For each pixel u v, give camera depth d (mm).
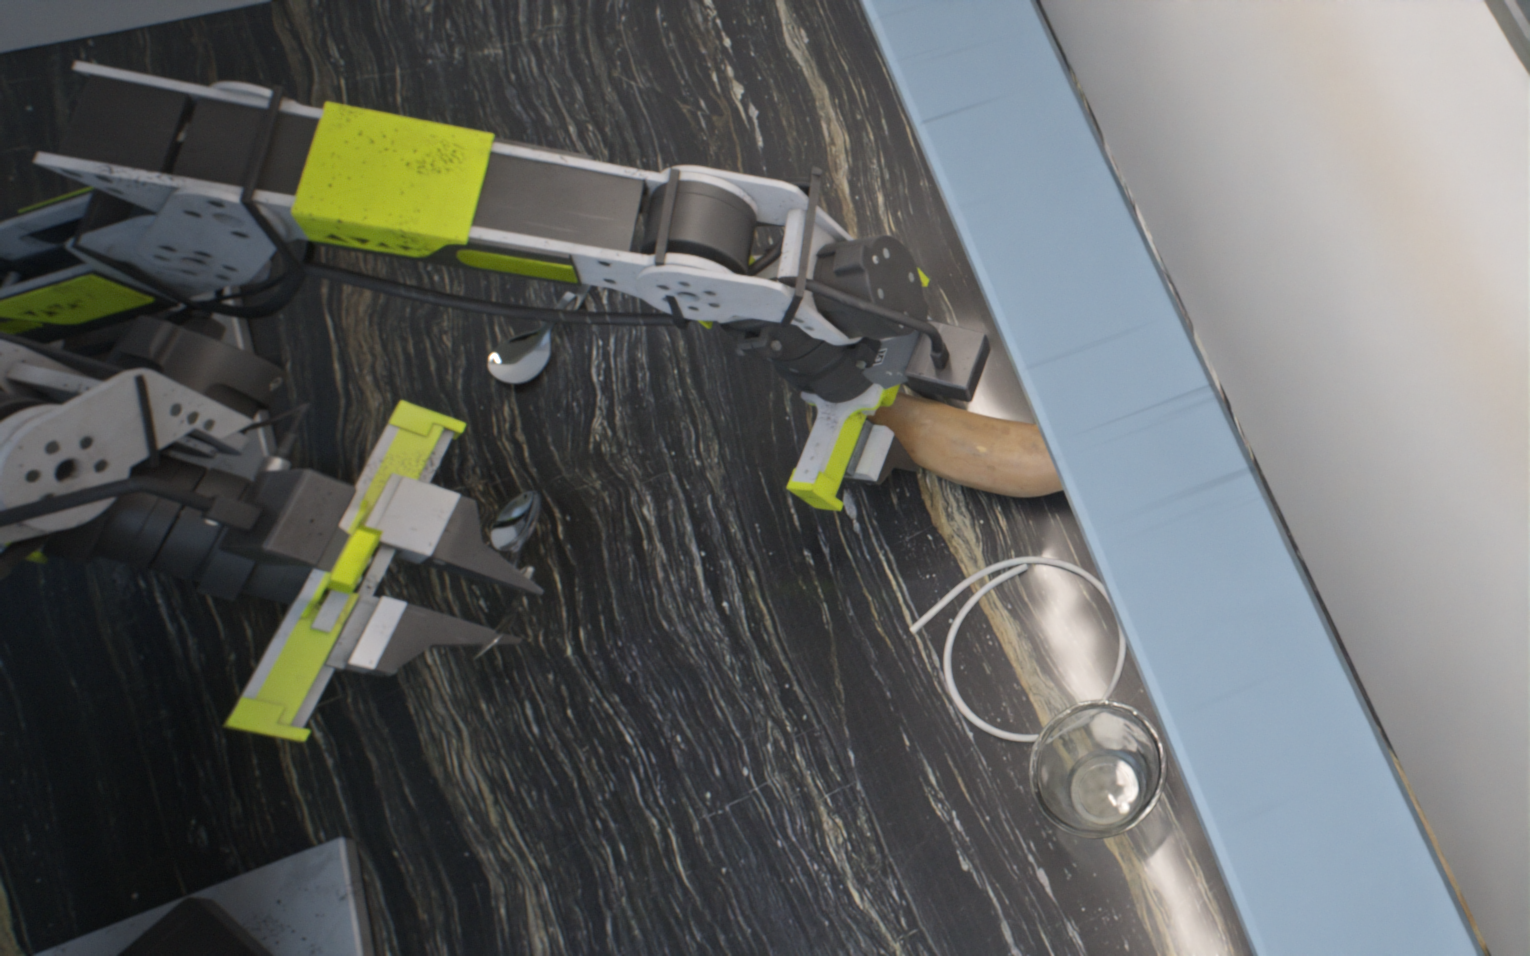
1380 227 588
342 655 740
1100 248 279
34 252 866
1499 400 533
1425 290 565
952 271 1088
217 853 905
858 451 916
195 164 707
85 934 887
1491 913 860
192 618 962
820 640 969
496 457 1014
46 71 1122
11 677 945
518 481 1007
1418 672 808
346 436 1016
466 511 777
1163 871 916
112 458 656
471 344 1048
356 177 723
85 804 915
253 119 723
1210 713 243
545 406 1031
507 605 972
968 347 853
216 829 911
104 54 1130
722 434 1027
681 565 987
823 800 927
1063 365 269
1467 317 532
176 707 939
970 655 968
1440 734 813
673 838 915
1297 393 836
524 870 905
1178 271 1054
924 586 987
